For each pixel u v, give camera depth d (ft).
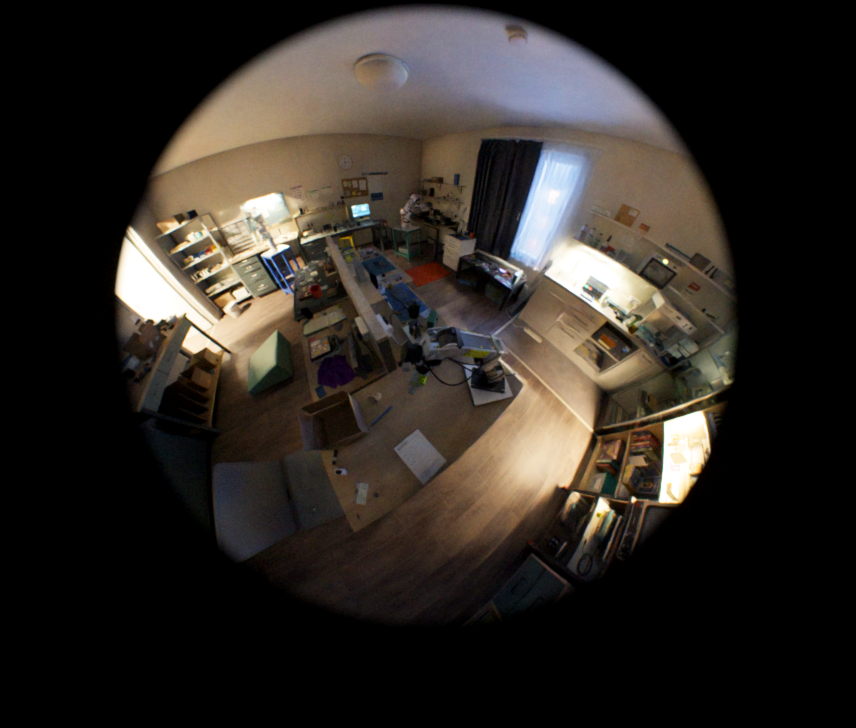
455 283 9.155
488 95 2.587
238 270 5.740
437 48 1.179
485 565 1.605
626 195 2.763
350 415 2.223
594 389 4.710
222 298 6.057
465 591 1.197
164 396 1.770
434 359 1.398
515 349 6.119
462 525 2.333
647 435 1.908
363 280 3.347
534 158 4.361
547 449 3.493
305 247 7.457
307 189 6.863
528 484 2.895
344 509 1.298
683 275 2.099
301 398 4.238
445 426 2.232
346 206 8.498
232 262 5.273
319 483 1.948
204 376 3.223
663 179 1.644
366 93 2.654
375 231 11.579
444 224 9.372
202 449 1.981
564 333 5.506
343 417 2.184
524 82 1.701
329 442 1.886
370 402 2.421
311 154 5.722
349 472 1.653
